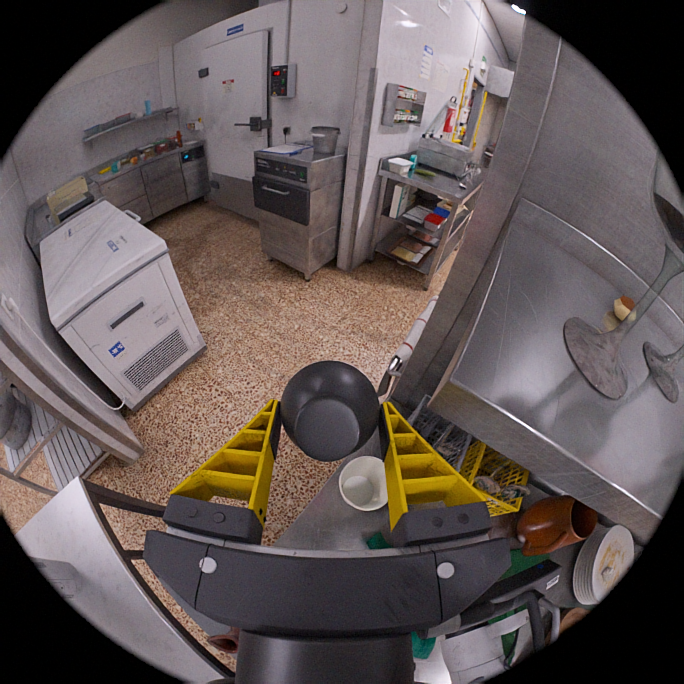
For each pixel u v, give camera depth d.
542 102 0.143
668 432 0.086
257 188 1.751
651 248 0.144
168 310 1.246
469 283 0.333
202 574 0.057
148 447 1.239
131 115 1.959
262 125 1.868
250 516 0.084
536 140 0.175
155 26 1.244
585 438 0.092
